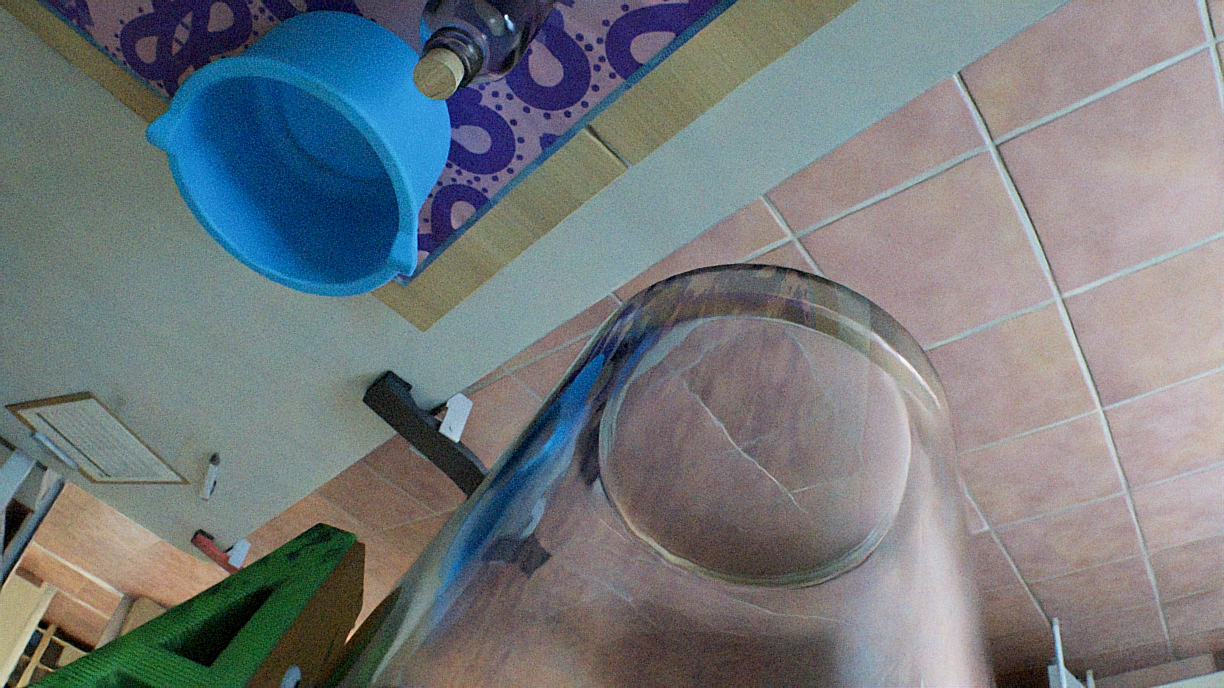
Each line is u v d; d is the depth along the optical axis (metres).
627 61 0.310
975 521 2.008
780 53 0.294
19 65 0.380
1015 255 1.329
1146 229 1.209
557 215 0.383
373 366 0.536
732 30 0.291
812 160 0.343
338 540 0.063
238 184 0.347
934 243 1.354
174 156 0.301
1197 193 1.125
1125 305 1.346
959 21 0.276
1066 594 2.240
